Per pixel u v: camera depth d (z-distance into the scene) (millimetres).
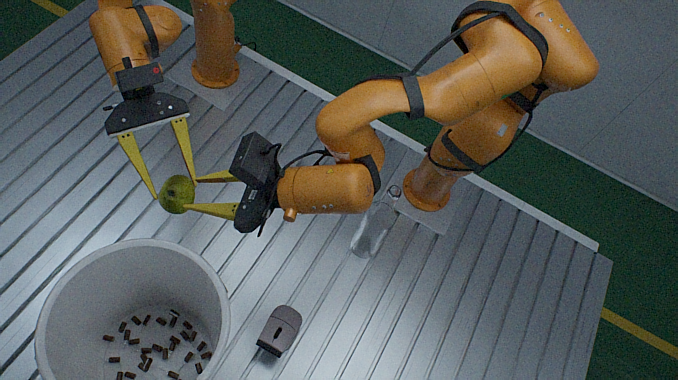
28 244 1064
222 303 820
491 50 721
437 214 1283
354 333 1102
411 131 2471
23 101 1228
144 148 1241
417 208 1278
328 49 2637
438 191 1223
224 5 1132
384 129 1402
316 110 1386
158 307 1049
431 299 1188
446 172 1038
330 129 722
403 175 1323
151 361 972
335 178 730
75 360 860
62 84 1281
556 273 1274
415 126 2491
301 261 1161
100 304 920
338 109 726
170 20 933
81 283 829
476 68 721
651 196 2555
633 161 2465
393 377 1071
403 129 2467
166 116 902
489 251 1269
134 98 887
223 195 1205
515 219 1347
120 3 991
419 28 2473
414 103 712
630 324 2173
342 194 722
